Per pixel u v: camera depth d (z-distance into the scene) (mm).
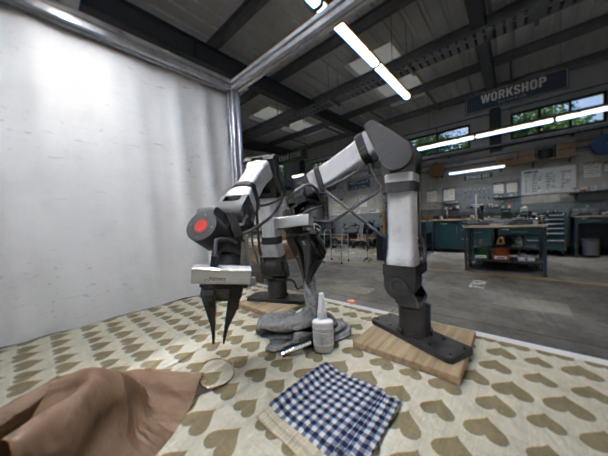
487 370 415
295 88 5689
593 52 4970
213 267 383
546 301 2805
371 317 654
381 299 3139
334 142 9622
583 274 3837
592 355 1758
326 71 5094
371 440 291
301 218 525
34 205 635
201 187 971
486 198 6490
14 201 607
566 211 5571
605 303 2671
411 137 7727
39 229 641
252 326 635
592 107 4254
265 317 631
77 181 693
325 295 3416
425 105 6929
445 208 7068
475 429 304
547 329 2161
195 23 3725
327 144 9846
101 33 698
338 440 288
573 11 3899
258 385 405
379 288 3620
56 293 660
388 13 3536
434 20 3899
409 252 486
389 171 493
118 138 761
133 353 529
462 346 448
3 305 593
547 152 5508
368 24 3738
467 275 4112
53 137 655
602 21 4016
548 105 5725
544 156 5547
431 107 6965
